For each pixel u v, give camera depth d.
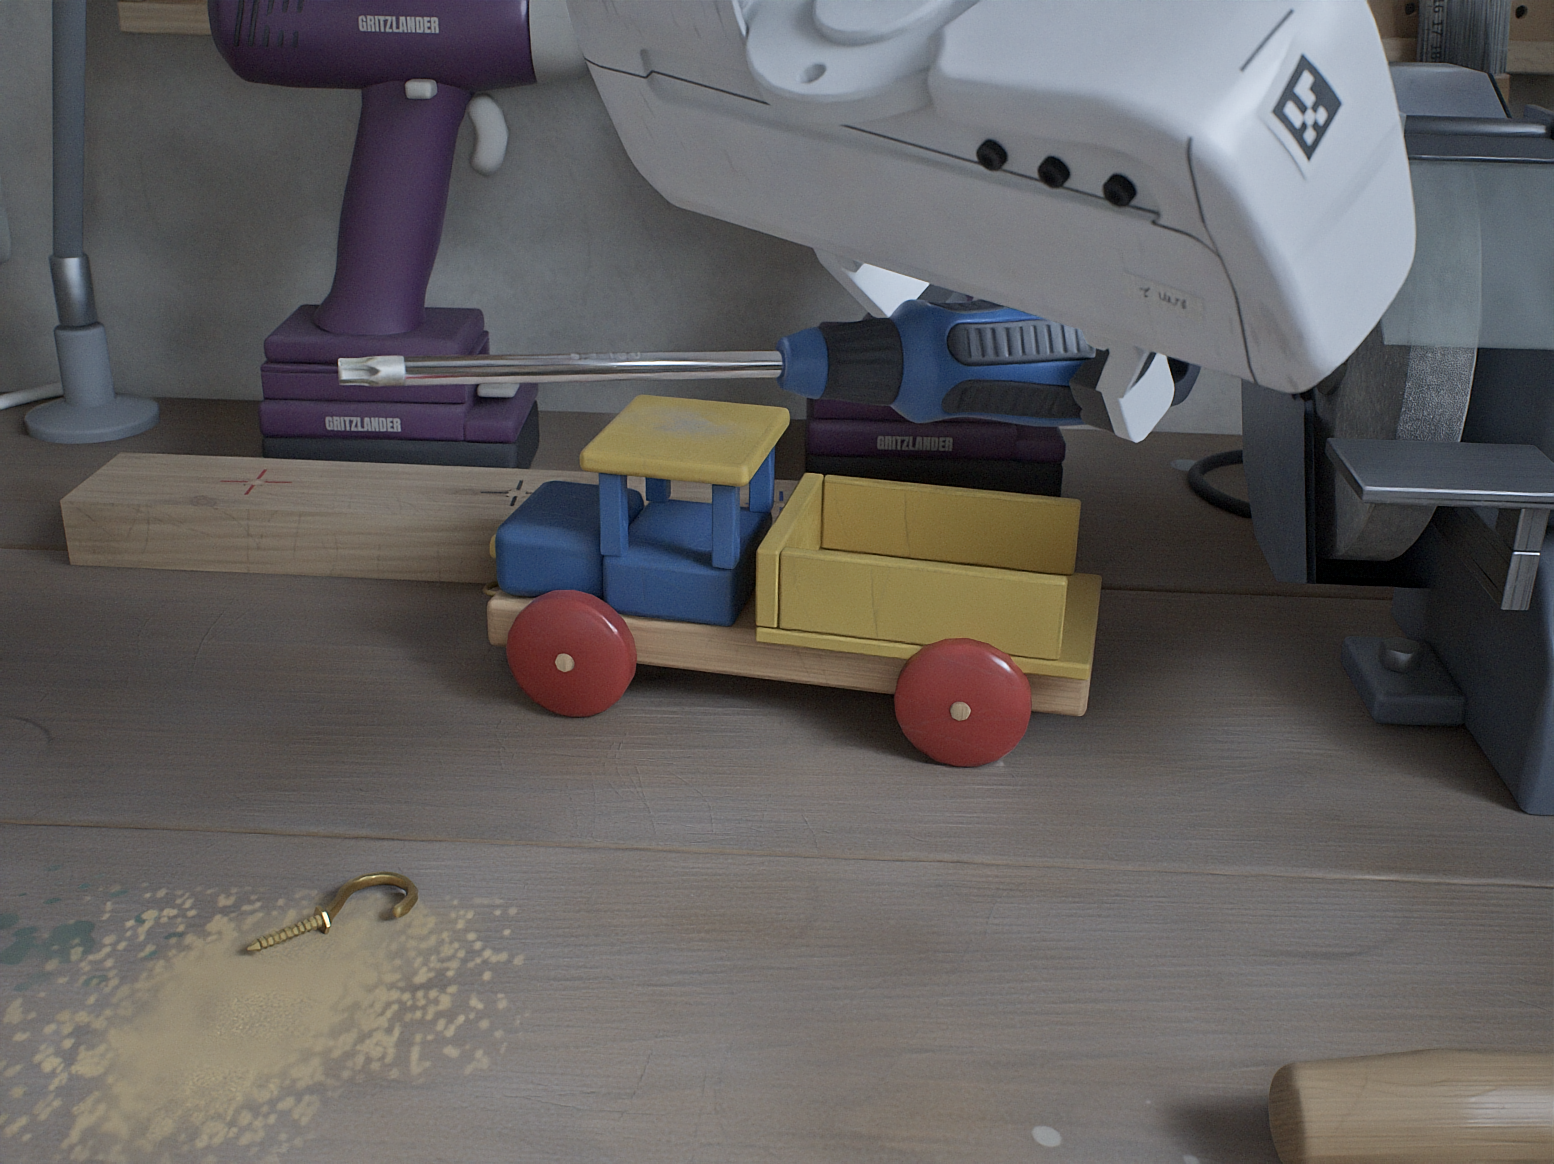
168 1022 0.429
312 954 0.456
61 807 0.522
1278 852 0.515
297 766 0.548
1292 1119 0.379
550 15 0.689
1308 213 0.290
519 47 0.693
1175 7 0.286
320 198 0.851
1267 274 0.291
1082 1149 0.396
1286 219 0.287
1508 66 0.774
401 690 0.598
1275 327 0.302
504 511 0.679
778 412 0.594
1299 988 0.453
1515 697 0.543
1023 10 0.303
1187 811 0.535
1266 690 0.613
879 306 0.421
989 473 0.745
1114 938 0.472
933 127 0.335
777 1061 0.422
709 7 0.352
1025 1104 0.409
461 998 0.441
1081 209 0.319
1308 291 0.296
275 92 0.831
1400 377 0.485
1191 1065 0.424
